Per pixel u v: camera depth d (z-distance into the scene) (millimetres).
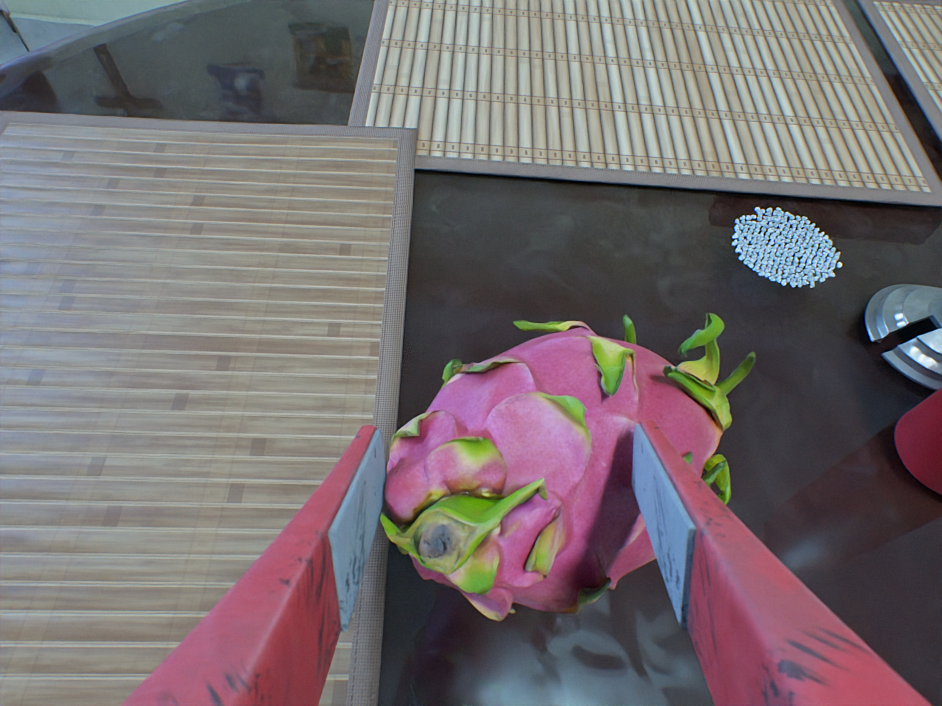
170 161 436
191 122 459
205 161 438
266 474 318
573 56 537
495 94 501
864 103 528
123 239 395
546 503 135
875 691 67
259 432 331
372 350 363
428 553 121
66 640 272
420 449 145
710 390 176
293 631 86
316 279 388
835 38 581
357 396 346
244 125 460
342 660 275
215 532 301
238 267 389
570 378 156
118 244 393
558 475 139
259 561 94
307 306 377
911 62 567
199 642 78
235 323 367
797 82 538
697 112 506
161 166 433
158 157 437
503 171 453
